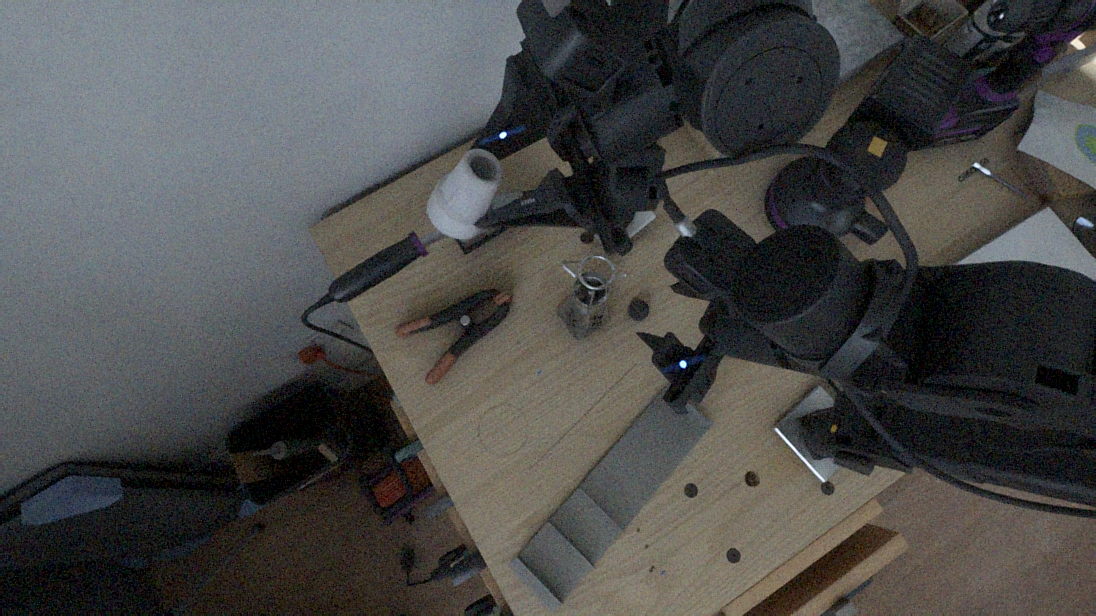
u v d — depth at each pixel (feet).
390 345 2.009
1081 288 0.645
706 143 2.182
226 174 1.725
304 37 1.445
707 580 1.779
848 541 1.962
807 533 1.816
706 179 2.188
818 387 1.921
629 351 1.995
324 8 1.402
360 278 1.765
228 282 2.271
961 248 2.096
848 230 1.984
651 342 1.311
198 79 1.378
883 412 1.430
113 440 2.995
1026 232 2.049
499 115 1.007
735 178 2.188
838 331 0.762
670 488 1.861
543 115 1.038
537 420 1.929
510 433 1.917
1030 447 0.887
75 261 1.682
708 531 1.821
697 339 2.005
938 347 0.731
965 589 4.279
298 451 4.023
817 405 1.901
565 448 1.901
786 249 0.809
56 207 1.469
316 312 3.023
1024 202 2.148
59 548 3.164
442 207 1.028
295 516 4.485
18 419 2.273
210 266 2.103
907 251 0.683
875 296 0.731
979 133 2.138
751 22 0.626
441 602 4.296
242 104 1.523
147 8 1.159
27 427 2.369
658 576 1.784
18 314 1.739
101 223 1.609
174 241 1.862
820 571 1.887
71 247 1.623
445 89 1.962
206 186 1.721
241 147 1.661
